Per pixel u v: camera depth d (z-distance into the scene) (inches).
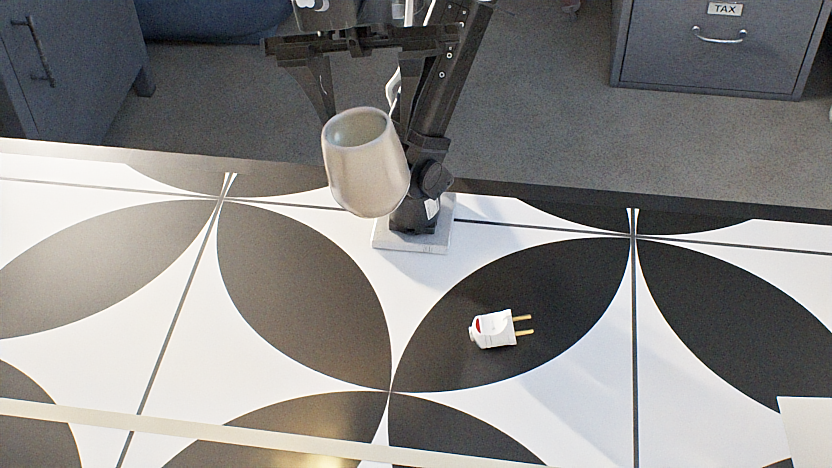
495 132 94.89
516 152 92.90
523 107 97.33
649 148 92.88
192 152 93.88
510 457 37.44
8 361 41.00
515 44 104.38
